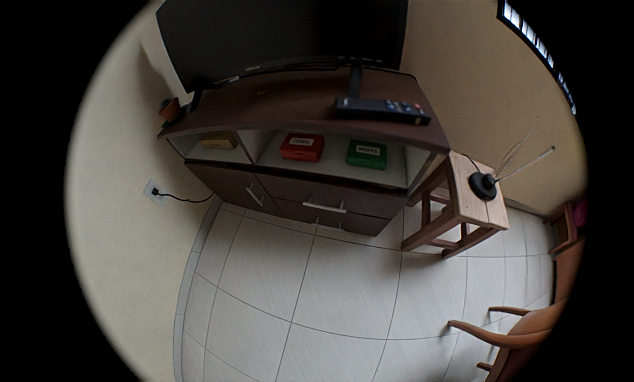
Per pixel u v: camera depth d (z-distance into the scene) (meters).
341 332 0.518
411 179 0.335
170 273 0.479
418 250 0.681
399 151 0.421
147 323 0.216
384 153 0.378
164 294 0.405
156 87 0.270
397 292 0.592
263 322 0.543
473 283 0.531
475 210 0.325
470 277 0.554
